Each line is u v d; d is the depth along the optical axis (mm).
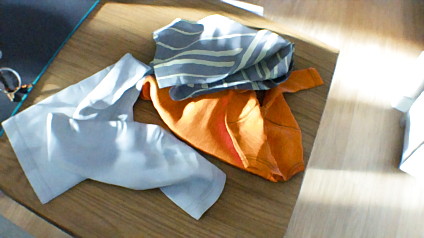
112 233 458
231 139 547
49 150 484
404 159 1419
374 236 1304
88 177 484
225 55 627
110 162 499
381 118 1630
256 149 528
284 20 1895
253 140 537
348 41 1889
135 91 564
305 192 1374
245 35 641
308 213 1328
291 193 524
